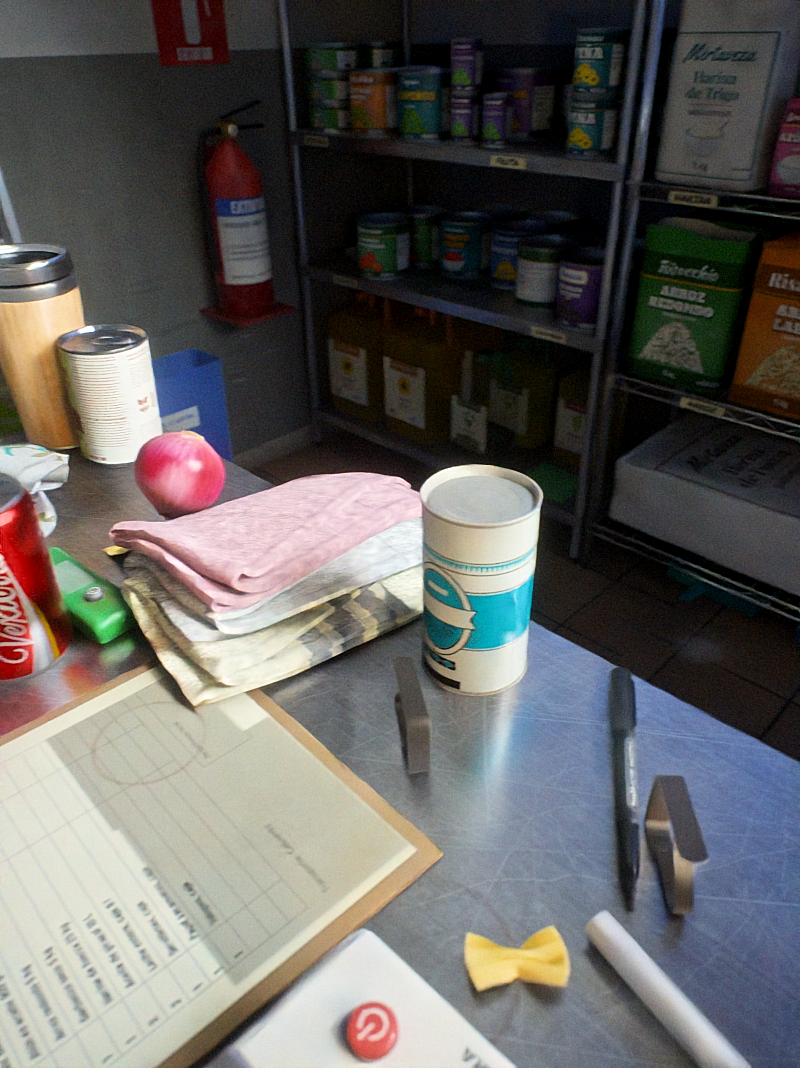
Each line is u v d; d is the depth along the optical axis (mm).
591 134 1688
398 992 284
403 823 402
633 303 1975
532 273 1990
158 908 364
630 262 1723
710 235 1694
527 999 332
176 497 630
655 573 2138
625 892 366
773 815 407
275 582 511
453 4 2332
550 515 2162
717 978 338
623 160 1636
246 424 2596
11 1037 318
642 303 1751
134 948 348
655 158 1711
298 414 2744
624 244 1705
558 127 2051
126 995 331
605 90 1643
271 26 2156
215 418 2310
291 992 286
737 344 1709
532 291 2012
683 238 1633
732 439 2061
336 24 2296
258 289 2226
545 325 1931
